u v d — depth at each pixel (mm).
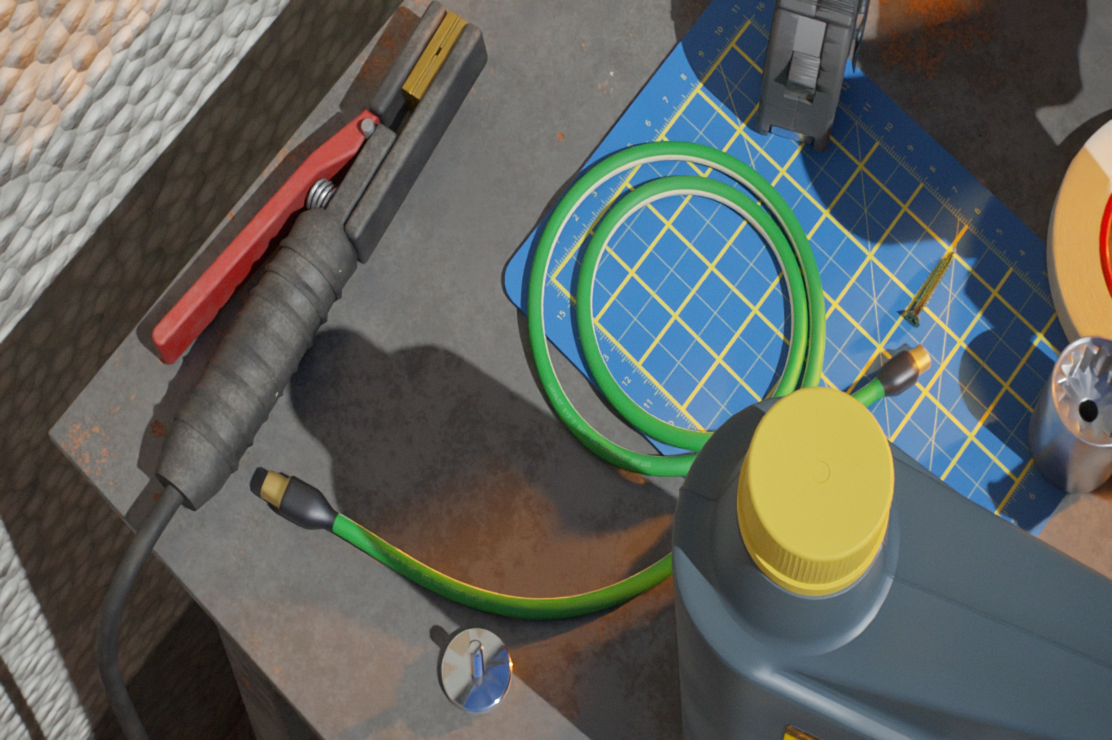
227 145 1242
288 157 1036
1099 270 1006
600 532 982
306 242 988
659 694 960
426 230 1025
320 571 976
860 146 1037
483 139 1040
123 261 1215
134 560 957
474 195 1031
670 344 1006
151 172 1186
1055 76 1052
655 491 988
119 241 1199
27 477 1262
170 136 1182
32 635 1389
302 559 977
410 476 989
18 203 1091
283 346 977
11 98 1034
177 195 1225
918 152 1036
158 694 1645
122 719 1037
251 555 978
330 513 972
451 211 1028
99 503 1364
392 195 1004
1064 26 1060
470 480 989
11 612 1344
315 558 977
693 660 766
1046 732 703
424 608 971
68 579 1388
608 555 979
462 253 1022
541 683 961
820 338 1000
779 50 988
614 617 971
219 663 1718
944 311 1012
